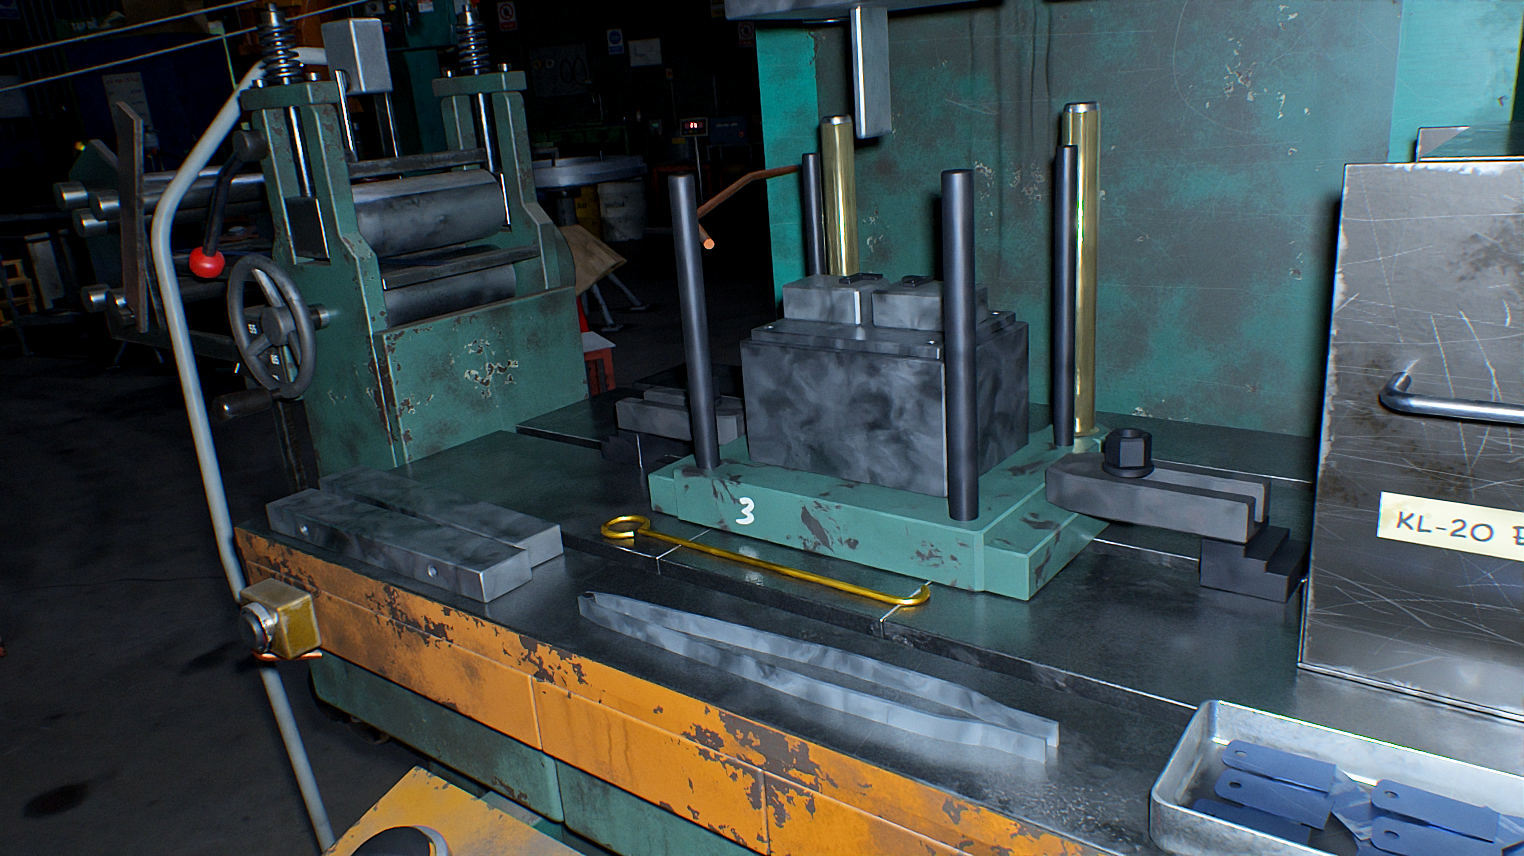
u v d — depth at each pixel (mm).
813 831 538
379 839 730
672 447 944
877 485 724
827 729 527
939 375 668
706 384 762
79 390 5174
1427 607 501
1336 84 806
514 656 662
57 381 5404
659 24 13006
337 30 1139
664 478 800
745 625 634
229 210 1344
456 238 1077
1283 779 449
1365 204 470
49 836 1878
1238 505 613
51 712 2284
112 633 2624
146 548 3143
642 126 13476
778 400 755
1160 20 868
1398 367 480
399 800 795
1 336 6791
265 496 3502
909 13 999
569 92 13611
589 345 3833
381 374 963
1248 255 878
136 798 1966
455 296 1069
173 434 4299
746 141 12507
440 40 4899
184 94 6473
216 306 5854
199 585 2860
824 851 537
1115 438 663
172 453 4047
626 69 13308
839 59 1058
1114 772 478
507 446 1001
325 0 4939
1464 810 423
